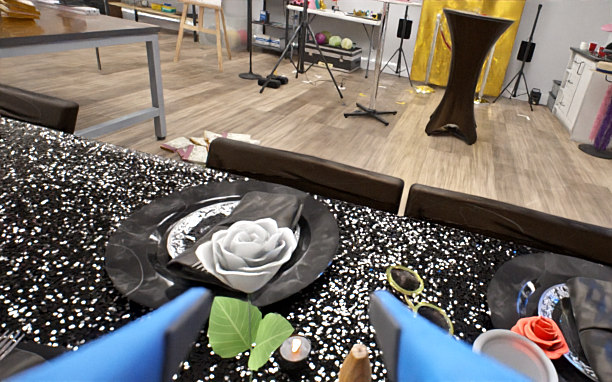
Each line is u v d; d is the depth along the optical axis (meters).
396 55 5.464
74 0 2.218
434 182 2.555
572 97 4.110
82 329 0.432
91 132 1.979
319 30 5.549
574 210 2.502
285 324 0.332
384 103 4.096
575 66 4.258
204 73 4.044
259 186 0.736
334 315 0.505
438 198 0.777
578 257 0.747
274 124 3.047
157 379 0.062
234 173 0.837
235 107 3.258
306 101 3.726
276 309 0.500
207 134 2.449
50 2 2.219
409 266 0.620
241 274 0.278
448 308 0.550
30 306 0.447
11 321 0.426
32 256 0.516
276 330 0.333
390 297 0.094
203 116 2.963
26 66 3.351
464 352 0.060
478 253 0.681
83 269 0.510
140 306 0.471
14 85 2.920
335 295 0.537
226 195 0.697
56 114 0.883
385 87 4.751
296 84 4.228
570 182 2.921
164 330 0.064
